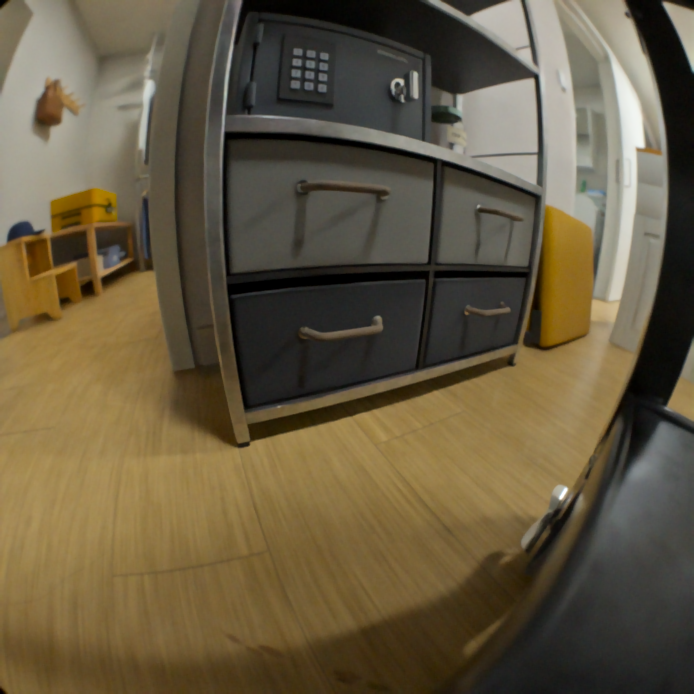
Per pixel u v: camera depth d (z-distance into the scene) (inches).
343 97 12.44
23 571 4.51
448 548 10.34
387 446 16.56
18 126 19.63
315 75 11.13
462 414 19.39
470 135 27.46
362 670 5.66
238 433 15.26
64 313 40.29
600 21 21.46
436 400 21.00
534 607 2.47
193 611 6.92
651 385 6.80
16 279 29.12
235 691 4.32
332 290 15.12
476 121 26.96
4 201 24.40
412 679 5.21
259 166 11.05
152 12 31.37
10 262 27.20
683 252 4.93
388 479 14.23
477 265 19.64
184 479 13.04
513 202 18.68
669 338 6.01
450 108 16.22
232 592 8.08
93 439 14.19
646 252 25.77
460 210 16.78
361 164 13.01
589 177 81.01
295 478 14.07
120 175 70.79
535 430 17.38
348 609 7.96
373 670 5.65
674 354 5.90
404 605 8.07
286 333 14.89
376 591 8.68
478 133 27.78
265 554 9.94
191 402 19.42
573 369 25.74
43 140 31.93
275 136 11.30
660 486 3.77
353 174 13.07
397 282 16.74
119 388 20.00
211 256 11.35
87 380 20.46
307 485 13.70
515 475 13.93
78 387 19.24
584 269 31.34
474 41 12.69
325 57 10.67
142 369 23.21
